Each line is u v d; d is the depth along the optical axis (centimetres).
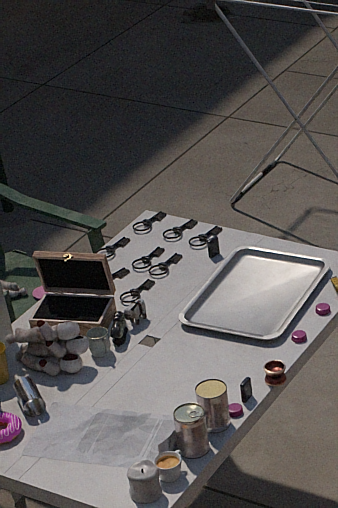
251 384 302.6
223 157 554.4
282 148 557.7
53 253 321.7
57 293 331.7
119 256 354.1
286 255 345.0
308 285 335.4
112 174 548.2
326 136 564.4
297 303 328.6
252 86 612.7
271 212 512.7
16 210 524.1
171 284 340.6
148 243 358.8
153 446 286.2
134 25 686.9
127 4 712.9
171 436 279.9
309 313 325.3
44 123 594.0
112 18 697.0
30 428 294.4
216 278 338.3
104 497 273.4
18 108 609.5
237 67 632.2
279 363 302.6
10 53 665.9
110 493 274.4
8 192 396.0
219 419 285.9
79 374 310.3
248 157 552.9
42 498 279.4
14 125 594.4
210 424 286.5
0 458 286.3
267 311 326.7
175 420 276.3
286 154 552.9
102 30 683.7
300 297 331.0
